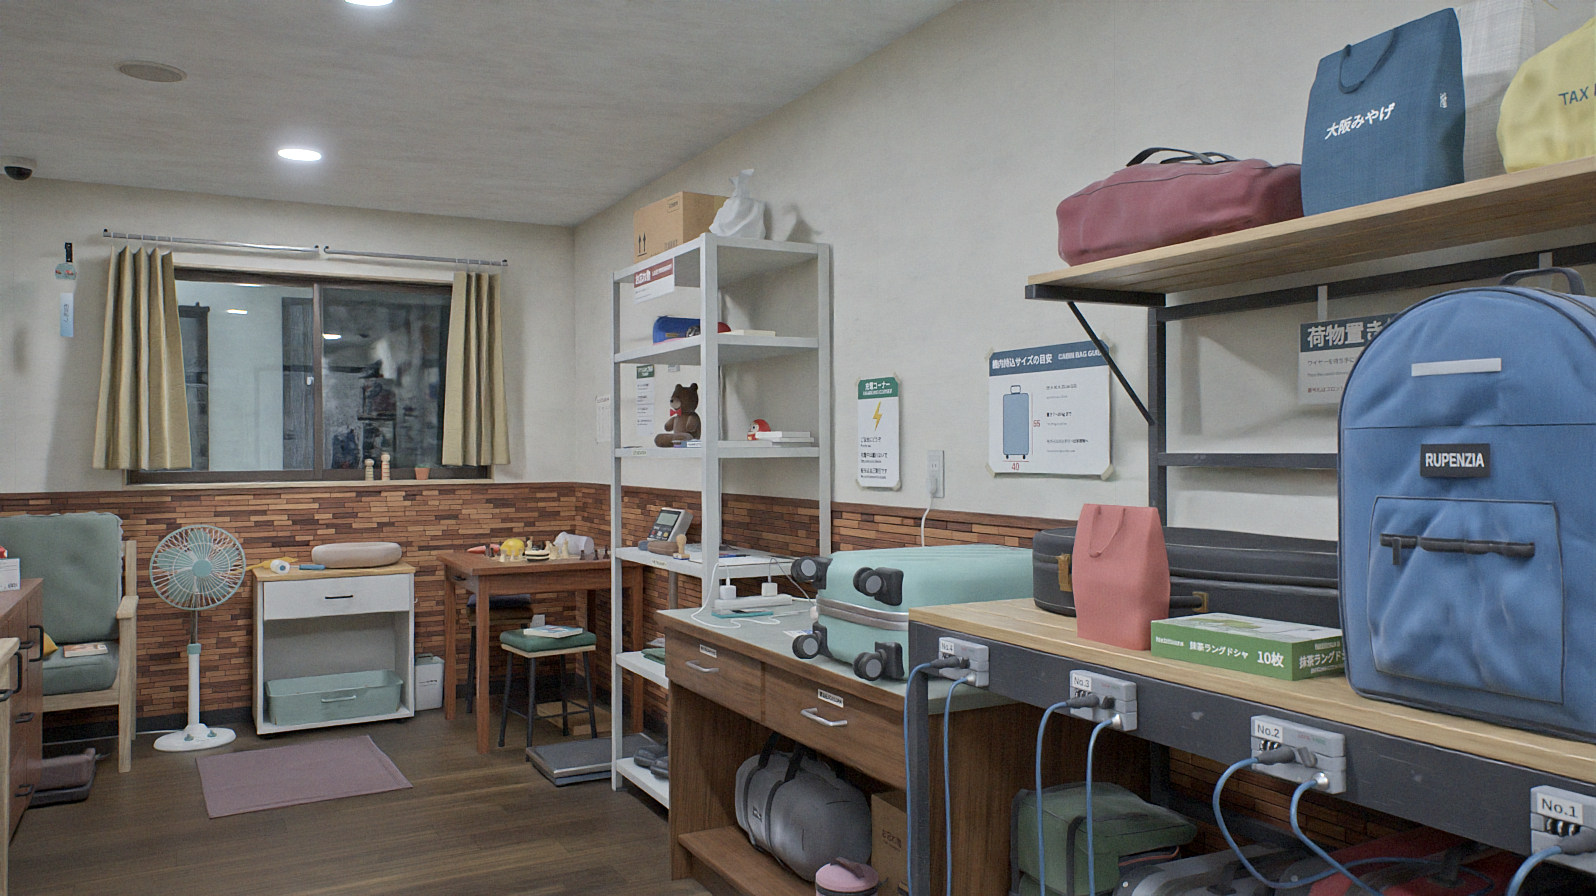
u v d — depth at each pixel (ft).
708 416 10.565
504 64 10.809
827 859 8.882
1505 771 3.560
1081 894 5.905
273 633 16.527
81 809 12.525
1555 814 3.365
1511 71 5.048
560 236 18.546
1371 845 4.816
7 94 11.817
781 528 12.147
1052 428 8.292
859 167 10.752
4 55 10.668
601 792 12.835
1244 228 5.649
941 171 9.585
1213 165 5.890
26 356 15.261
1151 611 5.068
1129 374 7.687
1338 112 5.248
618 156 14.178
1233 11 6.933
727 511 13.368
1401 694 3.987
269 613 15.277
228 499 16.312
